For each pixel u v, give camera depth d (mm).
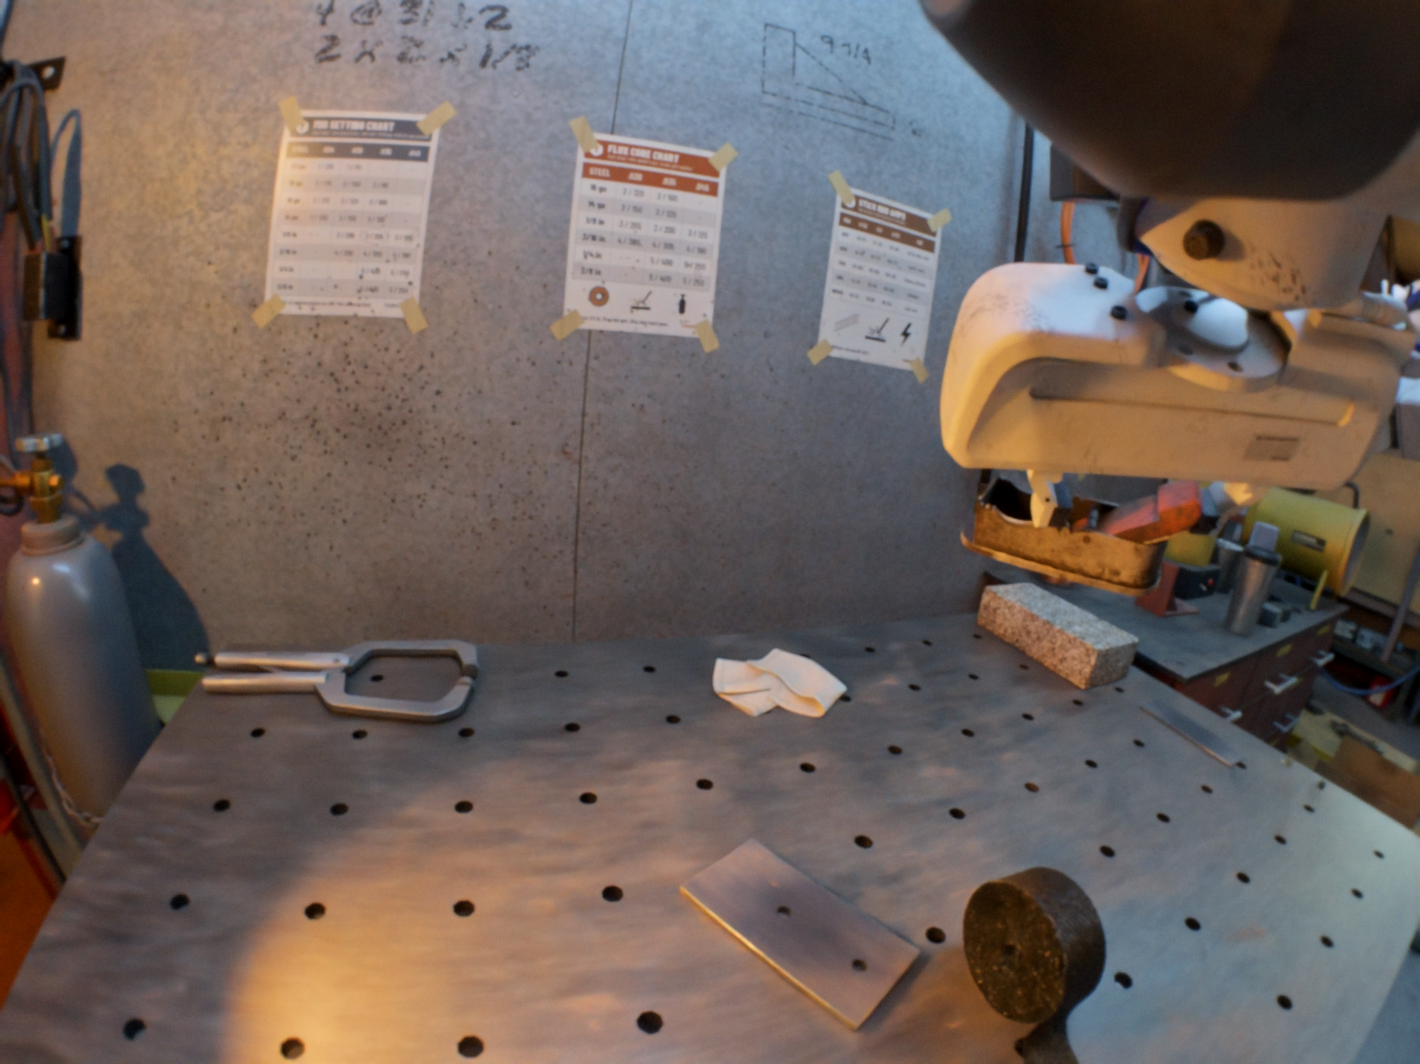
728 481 926
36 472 457
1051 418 202
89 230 493
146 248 538
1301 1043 191
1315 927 280
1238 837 404
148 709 586
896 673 716
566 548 869
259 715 458
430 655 626
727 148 772
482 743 496
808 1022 274
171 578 666
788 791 487
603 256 765
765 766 519
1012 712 637
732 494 935
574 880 365
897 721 609
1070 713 638
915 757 546
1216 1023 231
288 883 301
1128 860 397
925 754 552
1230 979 261
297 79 549
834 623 1080
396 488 759
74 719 470
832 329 910
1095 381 187
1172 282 1174
